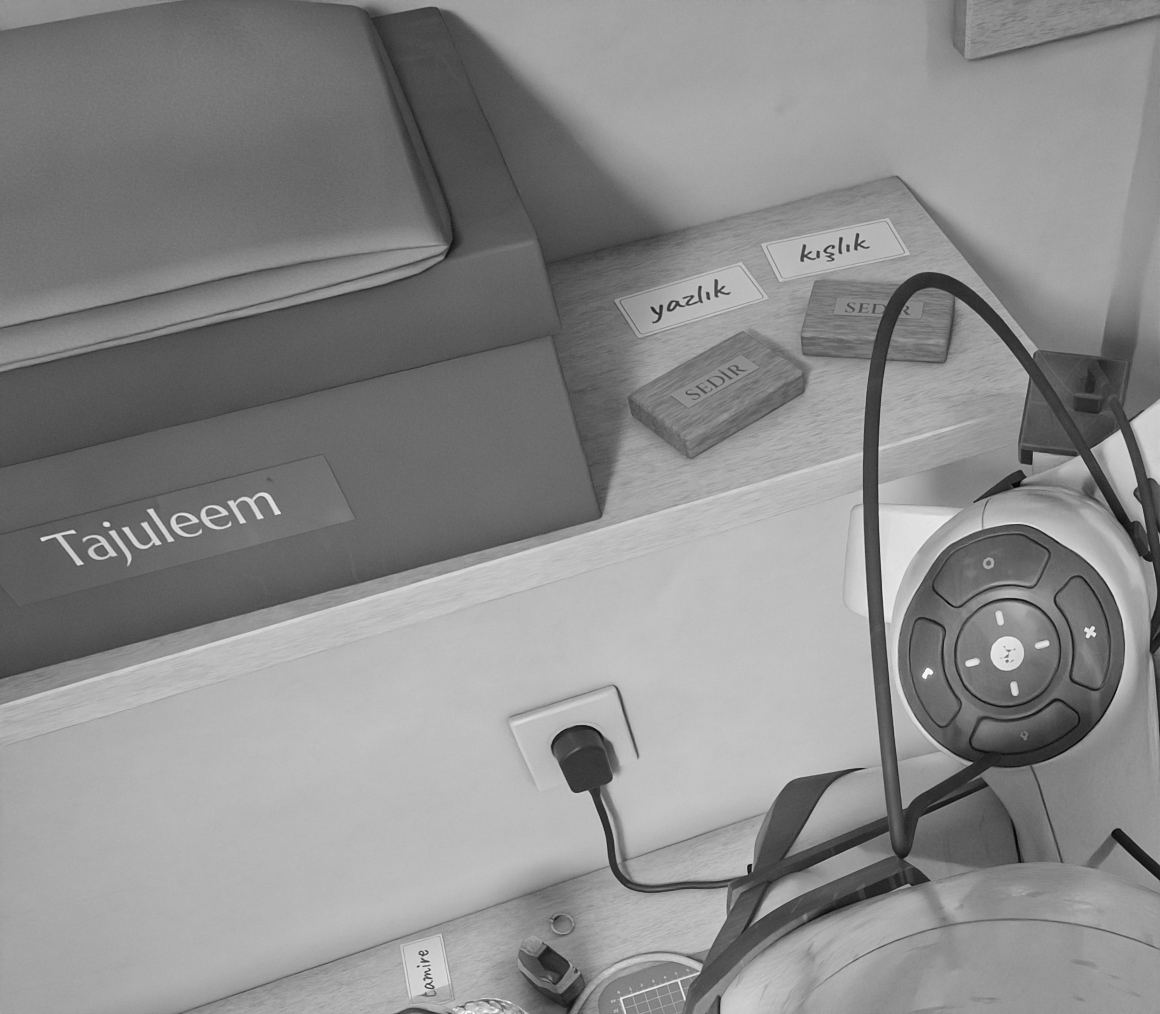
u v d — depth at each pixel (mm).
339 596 494
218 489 442
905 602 360
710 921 1014
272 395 417
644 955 990
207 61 427
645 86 561
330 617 493
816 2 559
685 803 1016
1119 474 454
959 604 350
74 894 835
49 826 779
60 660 477
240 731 775
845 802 438
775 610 871
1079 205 698
